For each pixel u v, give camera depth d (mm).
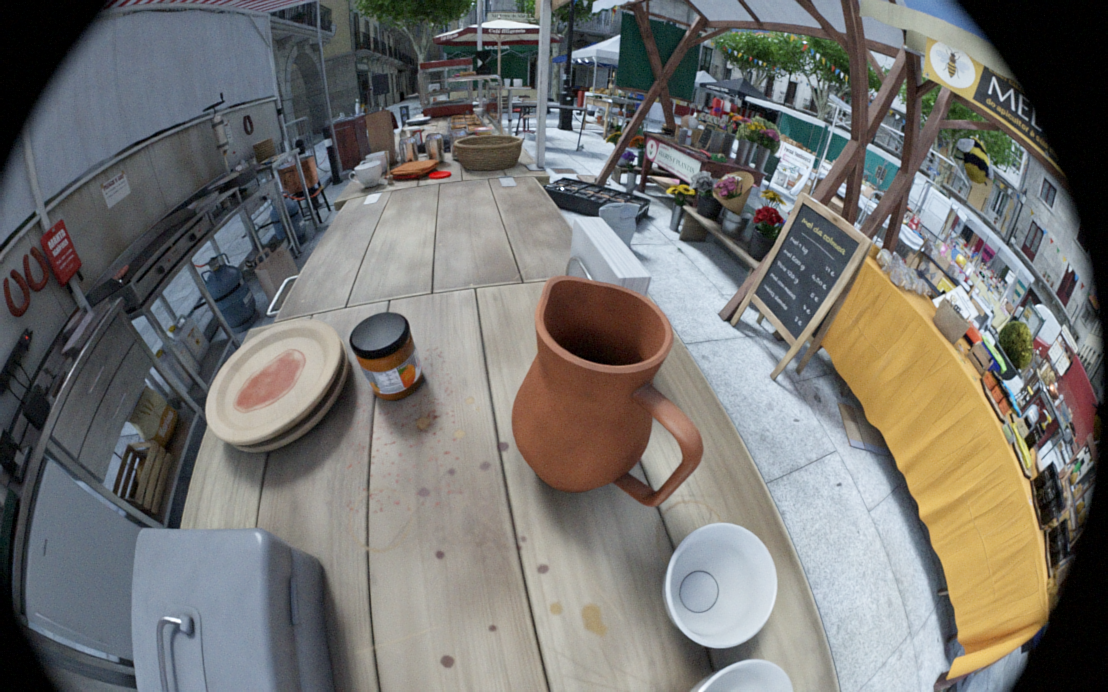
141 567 124
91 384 492
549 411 216
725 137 2376
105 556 391
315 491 286
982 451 528
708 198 2174
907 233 2906
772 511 281
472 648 209
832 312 1268
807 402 1491
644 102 2696
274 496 276
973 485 551
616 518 285
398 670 191
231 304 1572
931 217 5396
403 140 939
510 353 416
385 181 923
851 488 1143
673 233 2700
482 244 605
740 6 1347
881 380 1148
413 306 475
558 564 258
